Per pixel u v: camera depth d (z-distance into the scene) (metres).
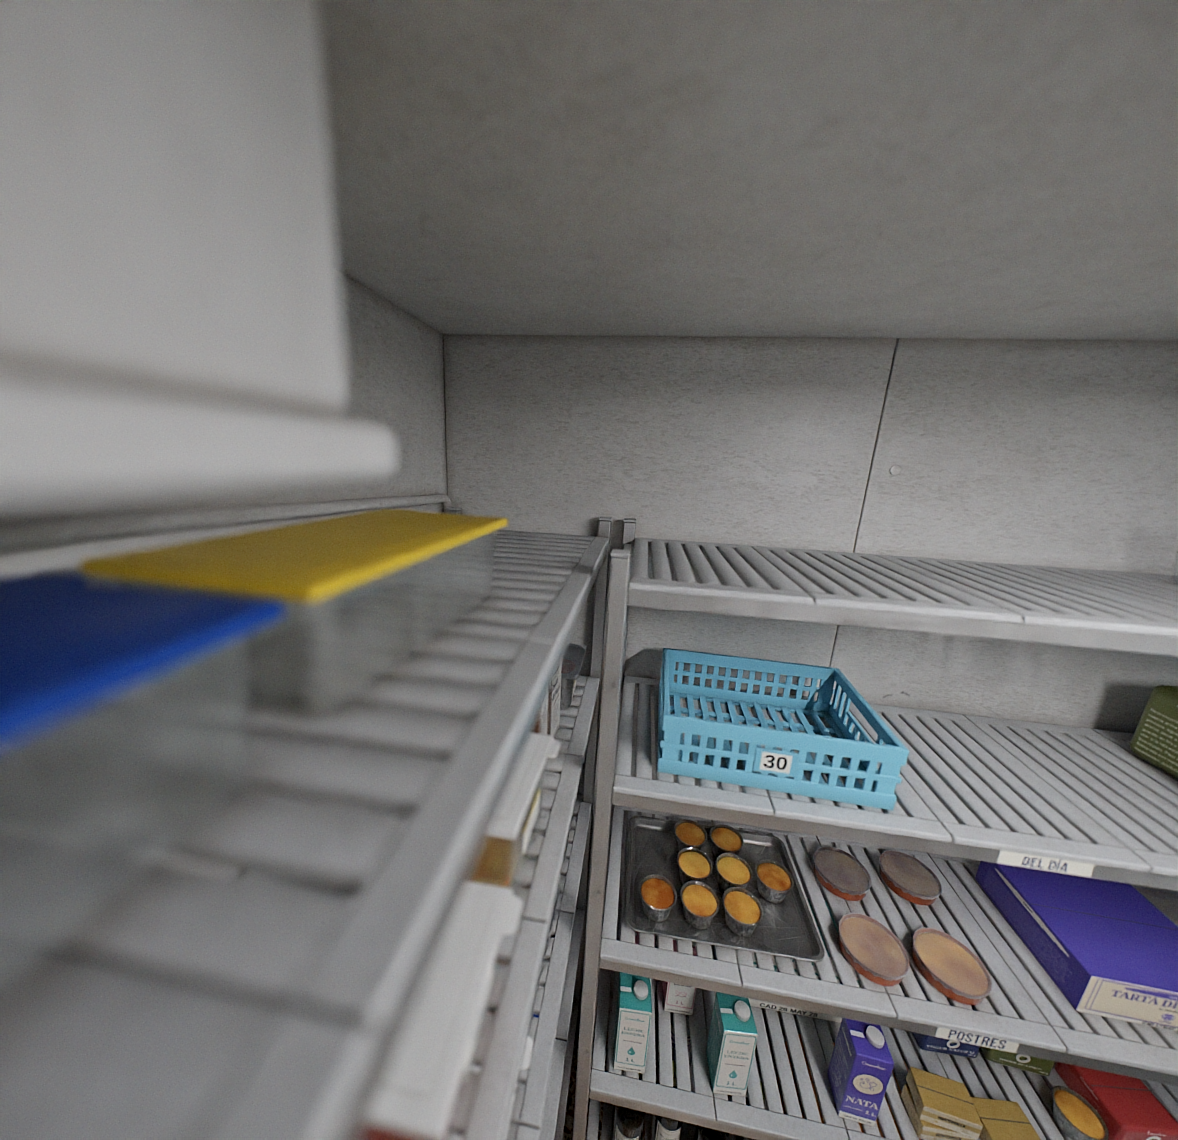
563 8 0.272
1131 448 0.899
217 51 0.145
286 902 0.182
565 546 0.925
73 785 0.237
